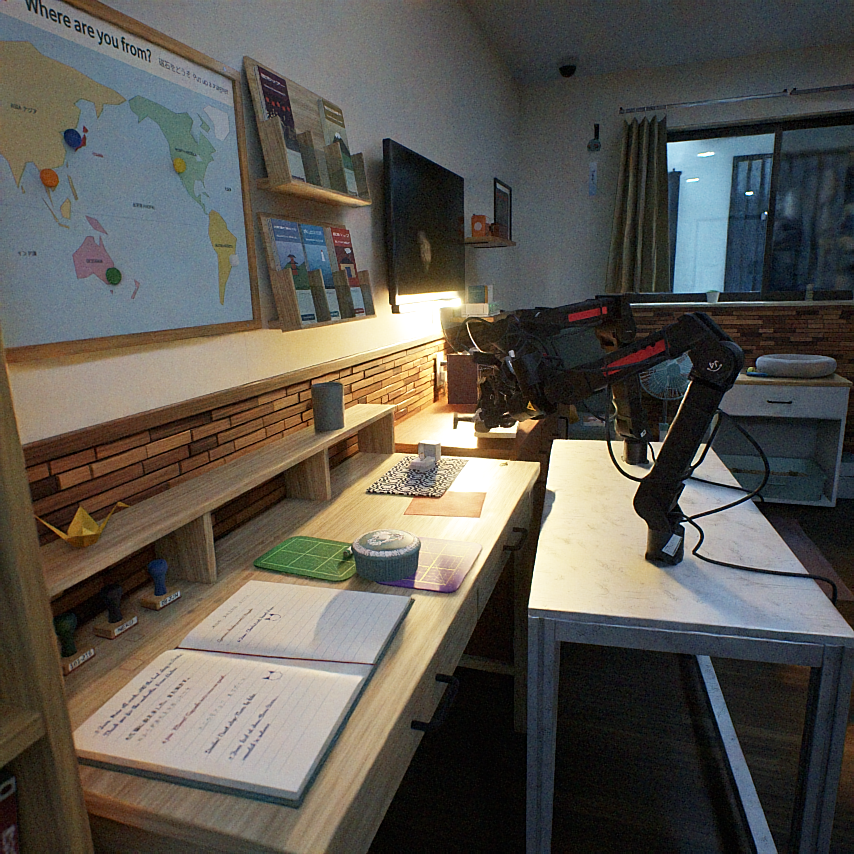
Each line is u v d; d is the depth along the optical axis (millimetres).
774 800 1434
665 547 1079
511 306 3603
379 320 1805
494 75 2969
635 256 3375
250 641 783
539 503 2062
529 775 1023
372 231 1731
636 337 3621
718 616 916
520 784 1501
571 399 1128
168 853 587
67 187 807
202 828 529
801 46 3064
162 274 973
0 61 717
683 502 1376
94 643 806
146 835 592
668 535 1073
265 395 1262
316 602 875
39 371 791
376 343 1792
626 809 1422
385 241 1820
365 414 1527
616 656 2001
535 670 978
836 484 3087
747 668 1915
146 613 877
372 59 1680
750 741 1617
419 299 1900
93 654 774
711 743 1614
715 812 1407
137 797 560
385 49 1758
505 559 1264
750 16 2686
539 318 1397
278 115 1202
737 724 1679
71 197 814
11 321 744
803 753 936
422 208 1888
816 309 3295
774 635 880
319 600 881
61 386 822
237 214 1145
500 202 3197
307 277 1318
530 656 975
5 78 724
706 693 1607
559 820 1398
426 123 2105
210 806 547
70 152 809
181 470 1038
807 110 3132
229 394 1136
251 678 702
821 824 927
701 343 967
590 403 3512
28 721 446
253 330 1222
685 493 1432
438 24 2174
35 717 450
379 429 1646
